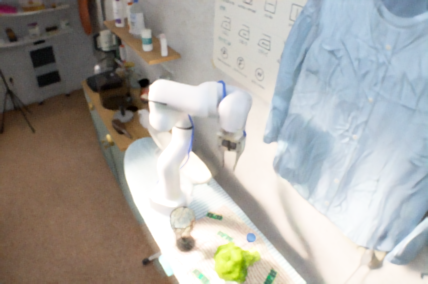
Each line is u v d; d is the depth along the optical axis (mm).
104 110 1785
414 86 476
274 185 1143
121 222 2081
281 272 945
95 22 2799
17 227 1951
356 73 574
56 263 1768
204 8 1143
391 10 507
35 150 2651
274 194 1165
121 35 1661
